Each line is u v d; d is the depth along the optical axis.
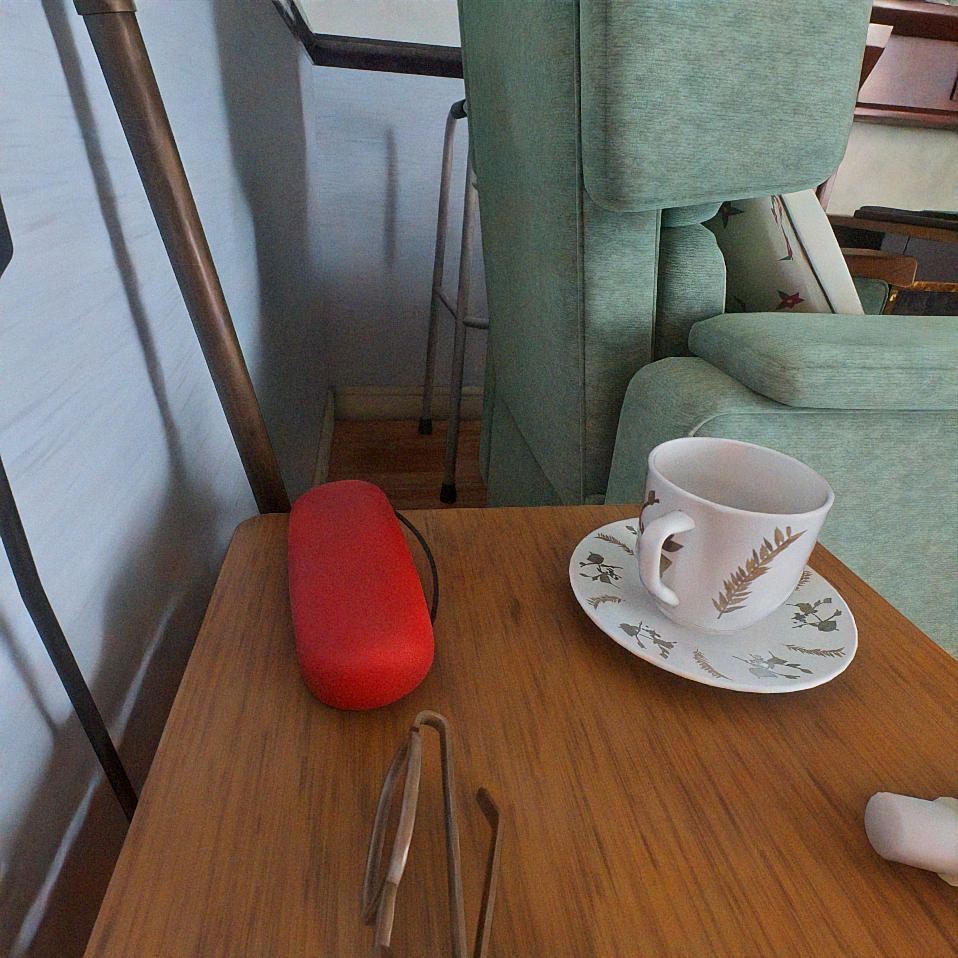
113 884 0.196
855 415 0.475
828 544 0.513
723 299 0.579
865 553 0.526
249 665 0.281
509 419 1.008
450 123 1.445
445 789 0.201
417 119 1.586
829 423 0.470
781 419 0.464
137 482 0.347
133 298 0.346
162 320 0.393
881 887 0.209
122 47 0.256
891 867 0.215
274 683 0.272
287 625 0.306
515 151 0.657
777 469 0.322
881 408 0.471
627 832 0.221
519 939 0.188
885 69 1.355
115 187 0.324
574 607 0.332
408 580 0.283
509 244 0.759
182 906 0.191
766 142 0.442
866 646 0.318
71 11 0.279
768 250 0.617
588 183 0.465
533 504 0.865
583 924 0.193
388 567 0.287
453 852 0.183
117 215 0.326
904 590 0.561
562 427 0.649
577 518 0.417
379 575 0.281
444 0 1.482
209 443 0.502
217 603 0.318
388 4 1.469
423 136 1.606
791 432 0.465
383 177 1.635
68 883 0.263
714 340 0.512
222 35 0.570
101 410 0.303
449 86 1.564
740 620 0.293
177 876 0.198
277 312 0.878
